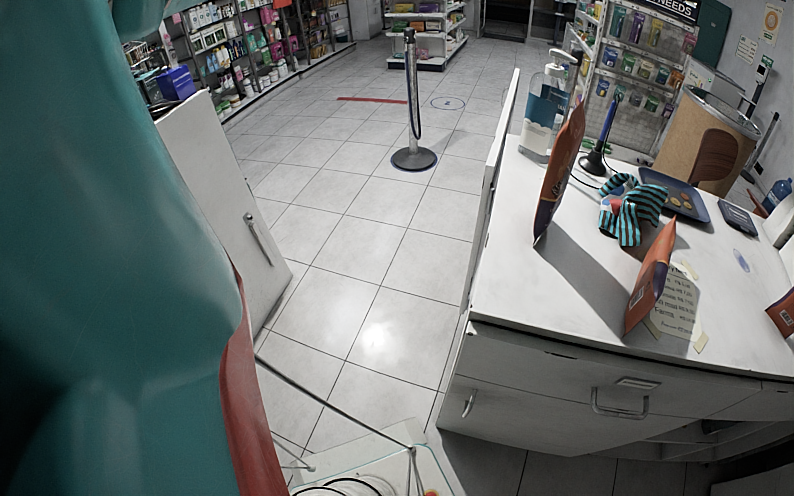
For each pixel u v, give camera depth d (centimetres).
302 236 172.9
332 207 187.5
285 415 109.4
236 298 14.8
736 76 216.3
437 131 243.4
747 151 93.5
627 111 181.3
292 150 238.0
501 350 36.2
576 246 40.5
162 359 9.4
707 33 230.4
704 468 72.2
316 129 259.3
